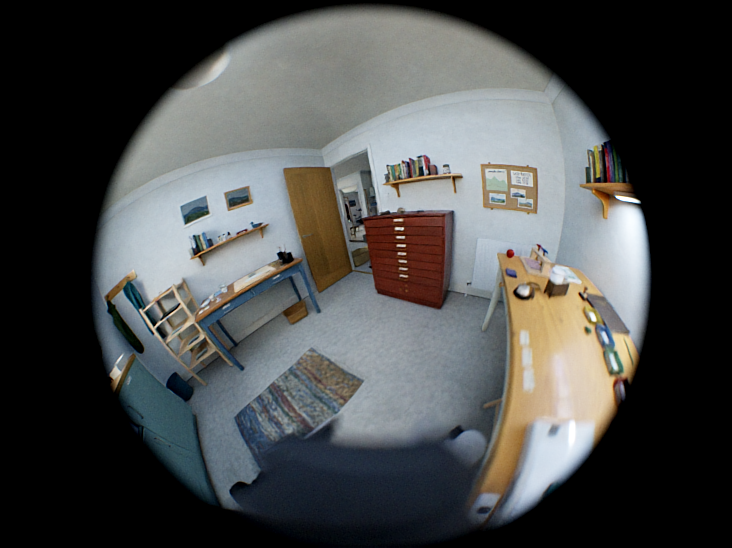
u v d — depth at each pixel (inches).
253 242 61.13
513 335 12.85
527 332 12.18
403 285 67.56
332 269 99.12
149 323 14.88
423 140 44.14
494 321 47.20
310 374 43.04
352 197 361.77
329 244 93.41
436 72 14.19
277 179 61.50
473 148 34.95
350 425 27.63
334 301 82.13
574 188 13.06
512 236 42.15
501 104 16.30
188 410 15.75
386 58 11.03
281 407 31.53
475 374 32.71
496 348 37.23
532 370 8.22
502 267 27.05
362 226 360.57
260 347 55.61
